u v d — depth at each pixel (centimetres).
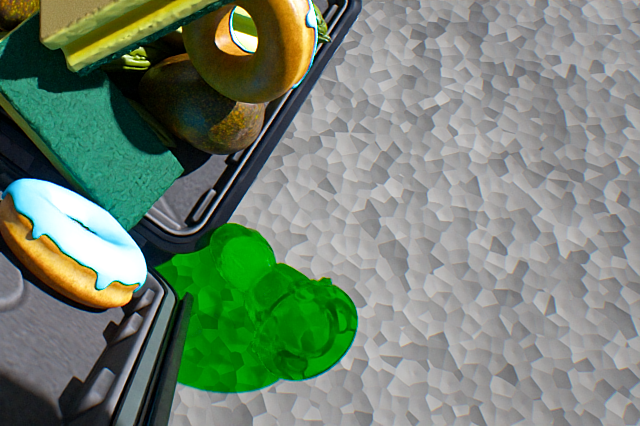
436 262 45.5
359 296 44.5
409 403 41.9
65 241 31.2
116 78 49.1
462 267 45.3
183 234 43.5
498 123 49.7
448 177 47.9
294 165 48.3
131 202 39.9
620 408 41.8
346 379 42.4
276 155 48.6
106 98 40.0
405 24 53.1
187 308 35.2
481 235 46.2
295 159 48.5
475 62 51.8
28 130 40.6
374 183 47.8
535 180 47.9
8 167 43.2
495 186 47.7
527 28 53.0
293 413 41.6
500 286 44.8
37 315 28.7
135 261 33.7
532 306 44.3
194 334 43.5
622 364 42.9
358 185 47.7
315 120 49.7
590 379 42.5
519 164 48.4
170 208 45.3
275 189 47.6
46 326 28.3
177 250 43.2
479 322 43.9
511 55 52.0
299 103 47.5
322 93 50.6
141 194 40.3
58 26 34.6
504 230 46.4
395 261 45.5
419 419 41.5
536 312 44.2
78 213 37.7
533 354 43.1
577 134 49.3
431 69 51.5
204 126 41.2
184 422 41.4
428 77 51.2
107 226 37.3
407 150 48.8
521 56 52.0
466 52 52.1
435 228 46.4
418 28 53.0
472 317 44.0
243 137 42.0
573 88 50.9
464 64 51.7
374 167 48.2
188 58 43.6
